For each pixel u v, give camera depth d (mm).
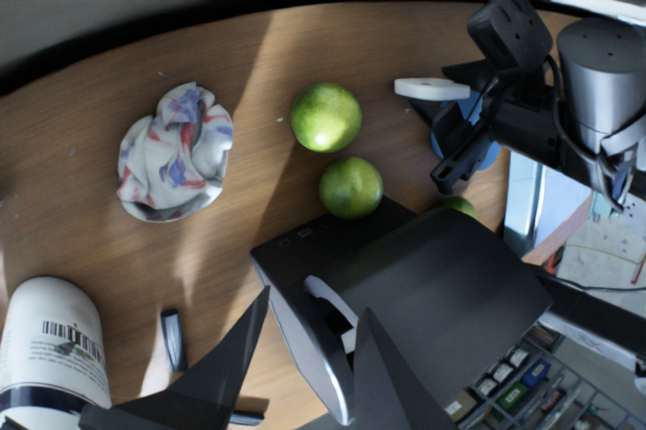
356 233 330
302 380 457
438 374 178
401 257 232
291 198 344
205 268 326
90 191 248
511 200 515
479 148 259
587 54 141
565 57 149
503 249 227
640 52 121
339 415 317
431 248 234
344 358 261
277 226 348
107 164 248
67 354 188
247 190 318
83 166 238
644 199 148
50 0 80
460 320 196
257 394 426
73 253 255
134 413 57
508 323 195
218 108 246
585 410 2408
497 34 180
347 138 283
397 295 209
